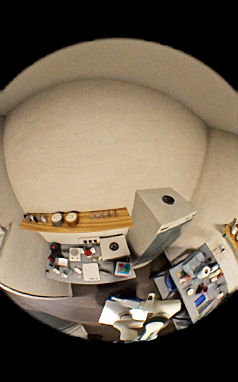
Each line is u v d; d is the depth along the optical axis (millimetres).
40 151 380
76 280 515
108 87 269
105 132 440
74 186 567
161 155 593
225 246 304
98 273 636
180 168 699
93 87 250
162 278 870
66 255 764
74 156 469
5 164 270
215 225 570
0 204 219
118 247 769
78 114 341
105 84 250
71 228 535
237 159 236
